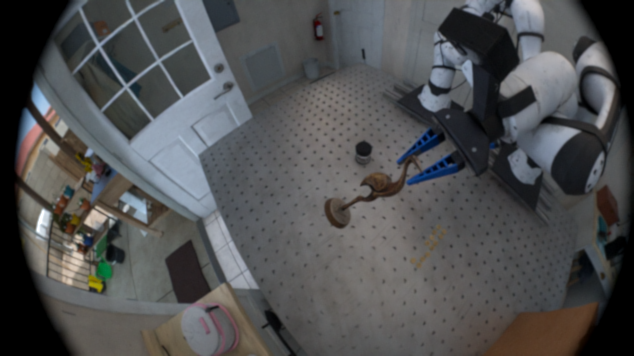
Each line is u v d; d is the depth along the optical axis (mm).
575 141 101
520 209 555
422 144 246
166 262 1376
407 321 447
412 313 467
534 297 358
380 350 411
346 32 2095
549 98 122
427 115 820
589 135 80
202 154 919
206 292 1229
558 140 129
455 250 537
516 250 478
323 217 677
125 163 821
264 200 725
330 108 973
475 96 169
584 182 92
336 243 611
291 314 499
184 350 355
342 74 1162
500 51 86
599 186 459
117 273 1296
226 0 1317
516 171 584
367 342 431
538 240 466
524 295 380
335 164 778
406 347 402
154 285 1254
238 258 1389
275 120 972
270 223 672
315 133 884
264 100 2494
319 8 2039
